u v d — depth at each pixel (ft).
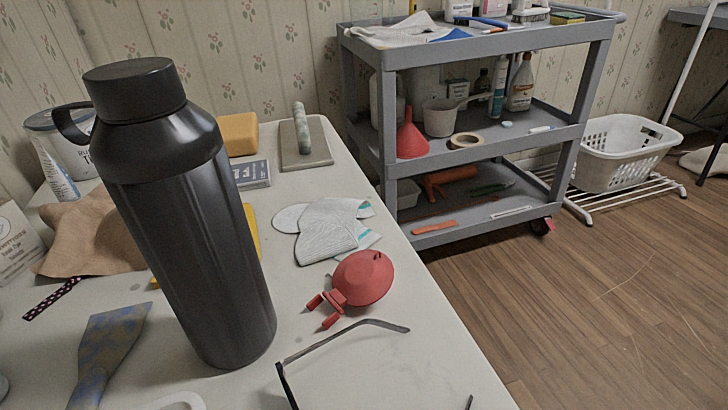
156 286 1.564
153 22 3.835
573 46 5.602
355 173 2.246
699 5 5.919
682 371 3.583
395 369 1.210
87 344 1.342
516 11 4.146
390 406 1.114
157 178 0.802
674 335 3.904
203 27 4.000
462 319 4.242
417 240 4.472
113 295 1.545
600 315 4.169
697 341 3.830
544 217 5.112
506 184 5.429
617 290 4.439
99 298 1.536
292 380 1.199
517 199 5.186
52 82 2.957
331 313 1.409
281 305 1.454
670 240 5.079
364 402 1.128
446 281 4.722
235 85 4.424
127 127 0.775
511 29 3.897
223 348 1.155
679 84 5.485
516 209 4.958
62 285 1.610
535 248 5.113
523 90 4.735
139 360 1.288
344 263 1.484
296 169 2.308
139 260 1.639
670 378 3.536
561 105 6.162
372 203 1.980
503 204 5.110
